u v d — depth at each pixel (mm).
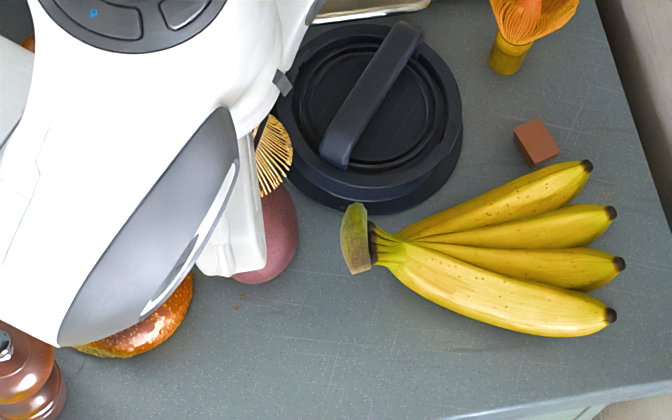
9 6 909
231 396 802
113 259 425
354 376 815
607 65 930
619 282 858
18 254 422
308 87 870
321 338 823
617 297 853
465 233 817
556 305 795
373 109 820
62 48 397
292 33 536
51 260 421
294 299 833
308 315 829
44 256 421
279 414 800
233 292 832
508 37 867
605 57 933
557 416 1063
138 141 415
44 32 399
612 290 855
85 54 395
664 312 851
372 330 829
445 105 873
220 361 811
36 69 407
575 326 790
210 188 444
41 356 702
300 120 859
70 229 418
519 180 842
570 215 816
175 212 435
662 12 892
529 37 847
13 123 426
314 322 828
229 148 451
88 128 407
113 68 396
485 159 889
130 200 424
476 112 905
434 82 880
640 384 829
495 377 822
